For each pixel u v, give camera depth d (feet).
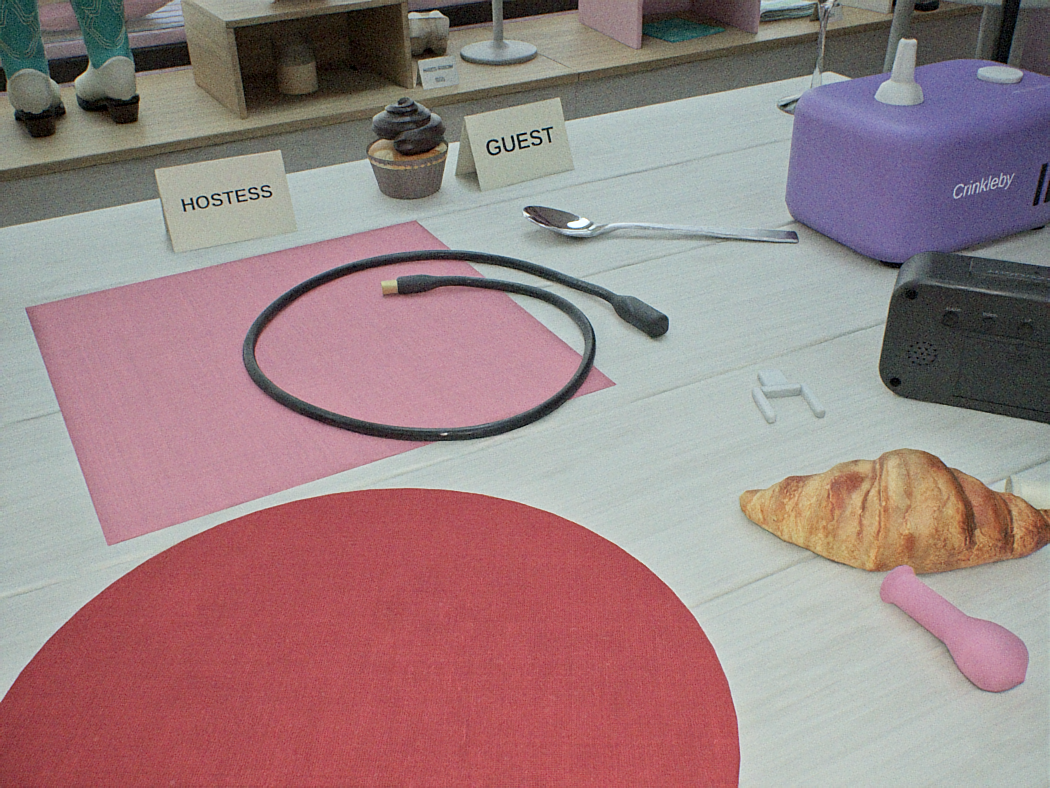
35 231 2.685
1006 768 1.261
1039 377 1.829
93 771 1.269
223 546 1.615
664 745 1.285
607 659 1.405
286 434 1.886
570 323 2.218
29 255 2.562
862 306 2.256
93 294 2.373
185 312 2.291
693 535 1.633
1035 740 1.295
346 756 1.280
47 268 2.498
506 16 8.726
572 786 1.238
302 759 1.278
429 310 2.276
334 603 1.505
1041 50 10.901
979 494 1.523
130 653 1.431
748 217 2.670
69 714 1.344
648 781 1.242
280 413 1.945
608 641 1.432
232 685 1.379
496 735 1.303
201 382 2.043
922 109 2.316
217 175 2.567
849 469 1.586
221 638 1.451
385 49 7.246
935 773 1.257
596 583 1.529
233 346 2.160
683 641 1.429
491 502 1.693
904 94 2.339
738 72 8.095
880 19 8.502
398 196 2.806
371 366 2.081
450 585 1.532
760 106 3.432
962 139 2.240
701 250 2.510
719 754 1.272
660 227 2.560
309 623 1.472
